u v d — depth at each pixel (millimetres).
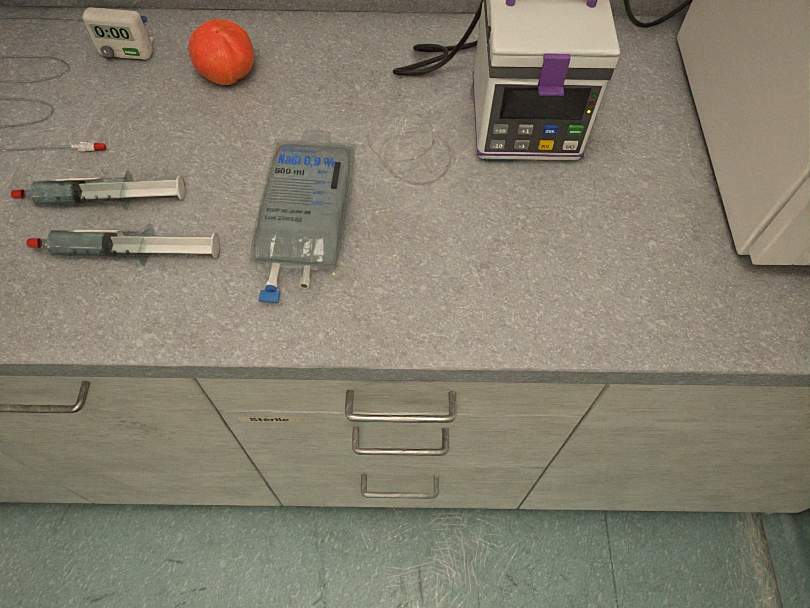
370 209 814
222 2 984
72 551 1465
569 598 1428
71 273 765
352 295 754
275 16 989
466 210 815
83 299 748
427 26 981
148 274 765
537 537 1490
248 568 1451
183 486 1259
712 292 761
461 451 1042
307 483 1229
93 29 897
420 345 724
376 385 807
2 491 1311
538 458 1071
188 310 743
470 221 807
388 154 858
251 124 882
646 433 955
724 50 807
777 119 690
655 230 803
